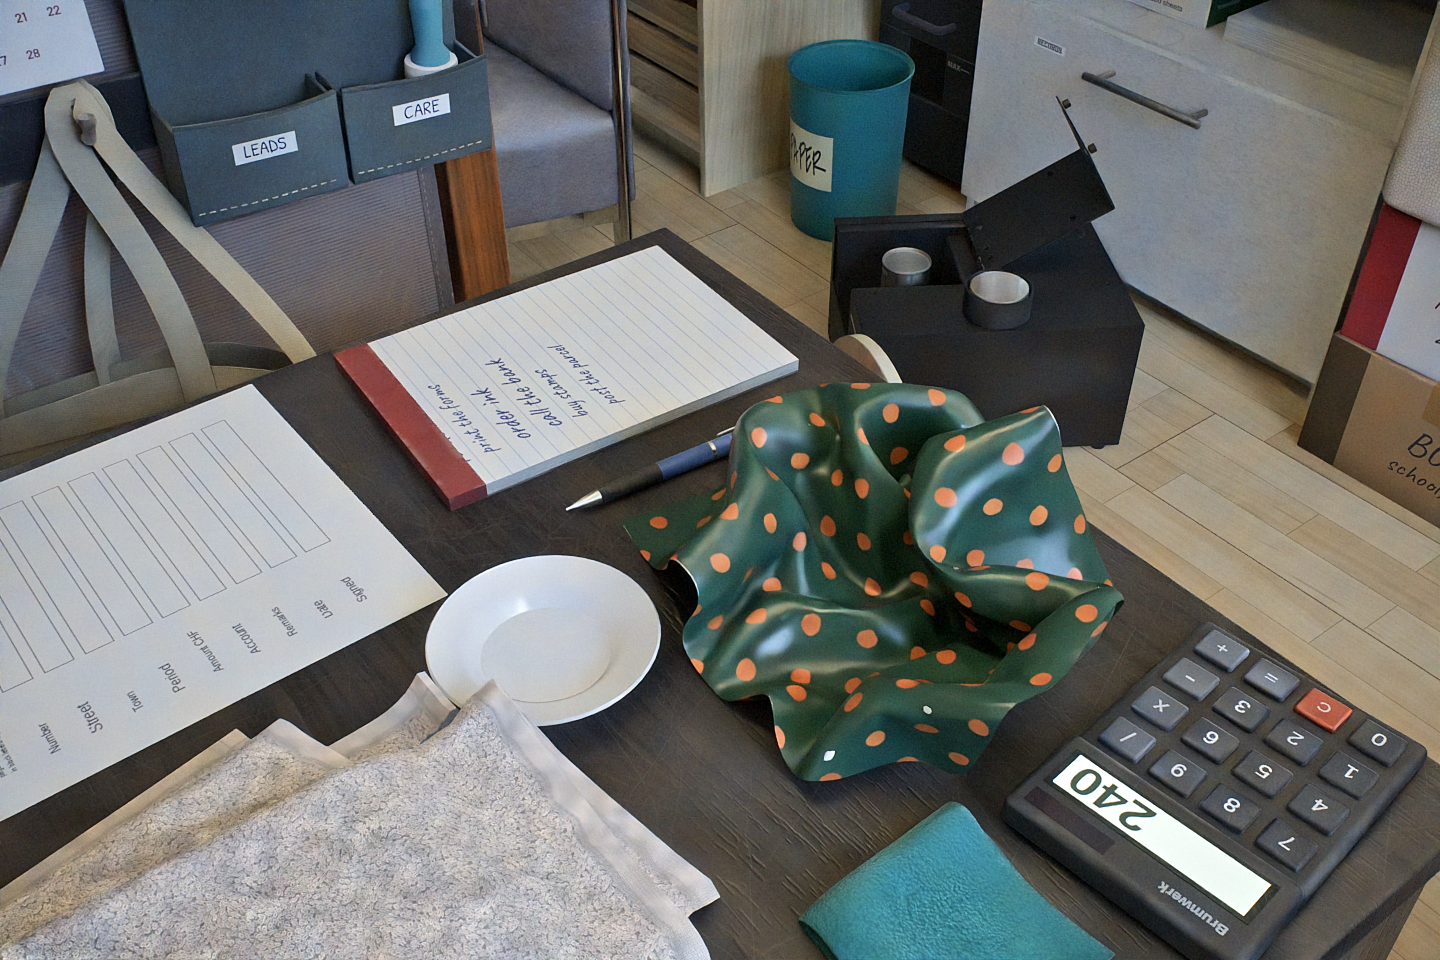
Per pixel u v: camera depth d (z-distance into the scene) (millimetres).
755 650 603
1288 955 503
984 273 1803
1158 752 558
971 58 2284
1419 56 1814
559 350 783
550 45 1720
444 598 644
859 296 1829
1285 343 1941
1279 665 593
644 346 785
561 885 505
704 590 591
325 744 579
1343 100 1801
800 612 608
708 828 546
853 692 560
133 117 925
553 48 1720
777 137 2487
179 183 930
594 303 819
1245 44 1925
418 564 661
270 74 958
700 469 715
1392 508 1811
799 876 529
